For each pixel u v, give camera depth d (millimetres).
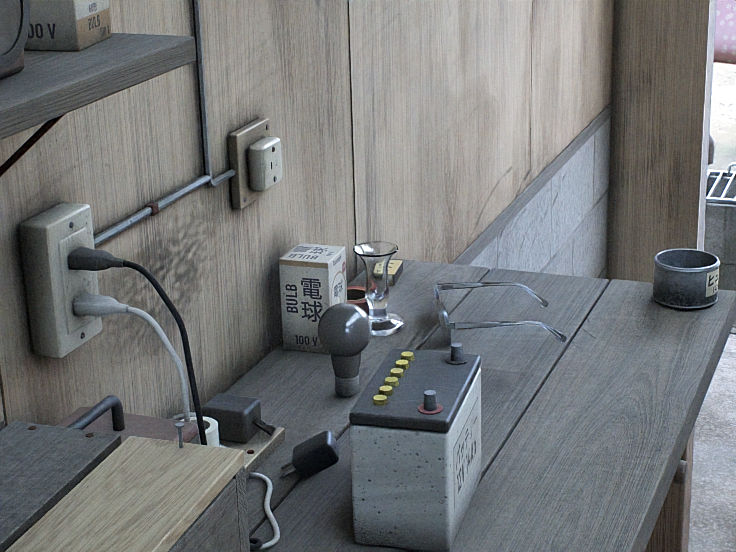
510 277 1927
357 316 1533
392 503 1249
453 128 2302
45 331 1225
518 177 2713
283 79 1676
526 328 1752
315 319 1680
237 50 1556
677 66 3373
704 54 3341
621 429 1480
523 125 2709
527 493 1355
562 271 3134
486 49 2432
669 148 3444
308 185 1776
